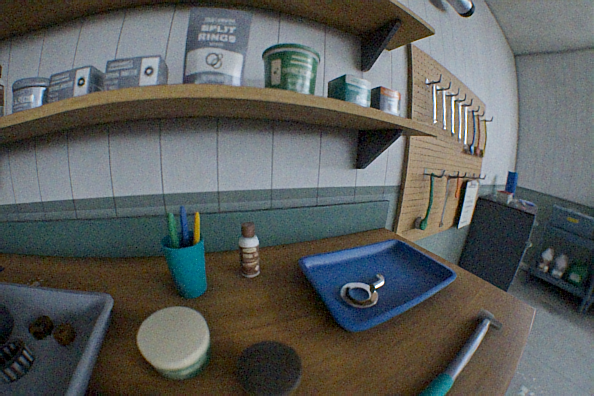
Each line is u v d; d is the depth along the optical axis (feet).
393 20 1.162
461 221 2.999
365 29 1.402
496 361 0.448
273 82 0.978
